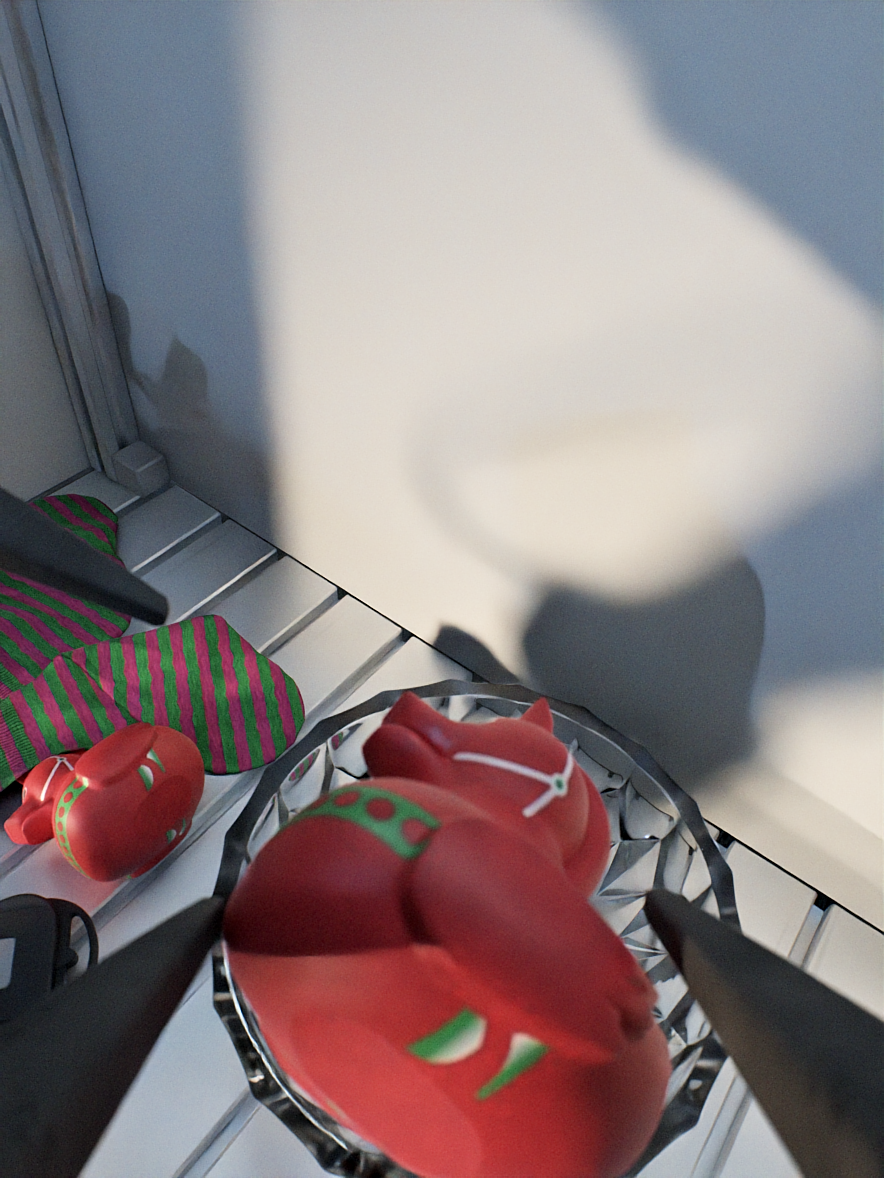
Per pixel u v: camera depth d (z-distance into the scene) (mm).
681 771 470
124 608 171
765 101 260
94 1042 96
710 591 384
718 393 325
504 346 376
